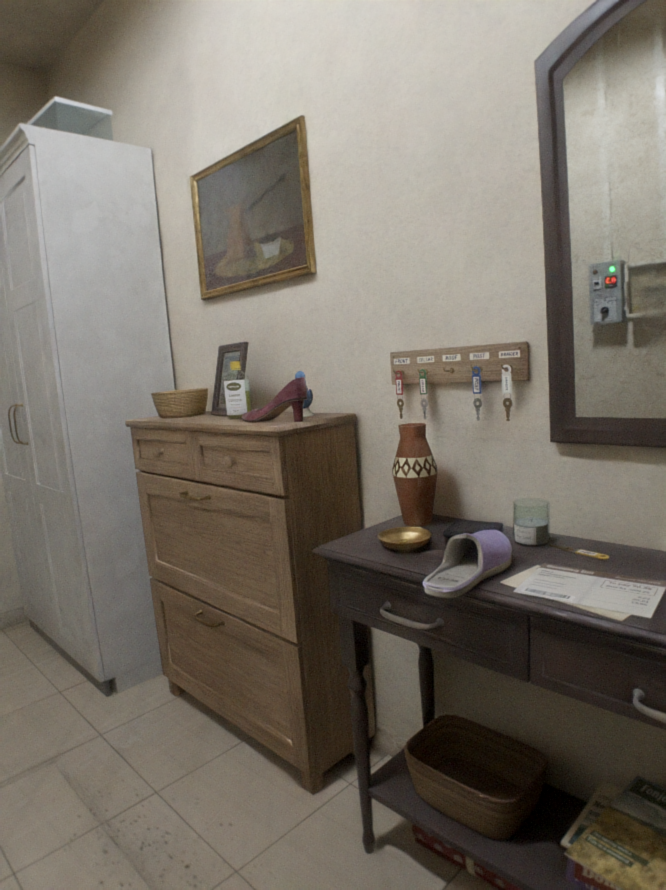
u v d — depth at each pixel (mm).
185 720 1970
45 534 2337
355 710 1300
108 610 2131
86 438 2049
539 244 1169
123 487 2155
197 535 1799
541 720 1329
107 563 2122
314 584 1524
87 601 2075
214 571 1757
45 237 1913
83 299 2017
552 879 1043
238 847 1406
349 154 1493
